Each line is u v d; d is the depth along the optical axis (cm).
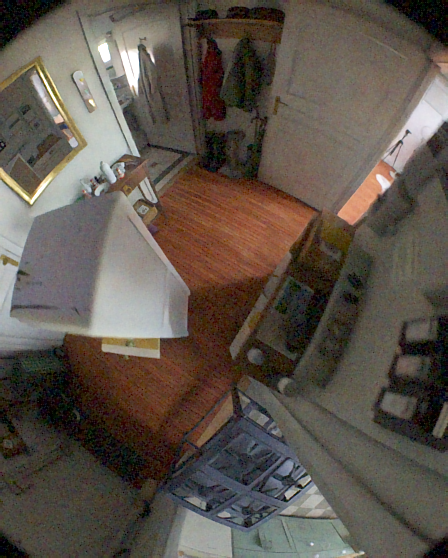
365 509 8.3
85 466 101.8
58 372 127.3
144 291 68.1
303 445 32.4
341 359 41.7
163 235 184.1
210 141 179.9
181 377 152.3
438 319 14.0
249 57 68.5
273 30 38.0
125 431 136.7
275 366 68.9
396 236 39.2
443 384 10.3
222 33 52.0
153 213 164.6
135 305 60.2
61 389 142.6
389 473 10.9
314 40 34.3
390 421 15.7
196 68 93.5
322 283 76.9
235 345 106.0
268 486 72.9
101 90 56.9
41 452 73.6
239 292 170.3
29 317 35.2
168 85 116.7
